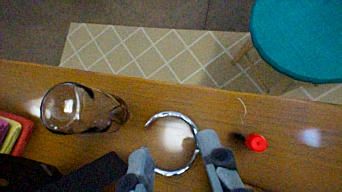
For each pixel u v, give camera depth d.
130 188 0.103
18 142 0.251
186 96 0.220
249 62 0.773
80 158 0.239
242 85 0.936
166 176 0.206
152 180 0.121
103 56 1.162
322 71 0.437
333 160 0.178
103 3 1.237
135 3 1.178
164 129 0.220
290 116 0.192
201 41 1.027
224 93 0.211
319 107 0.187
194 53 1.025
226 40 0.994
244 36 0.976
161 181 0.211
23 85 0.282
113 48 1.155
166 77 1.040
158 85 0.231
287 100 0.195
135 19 1.158
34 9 1.370
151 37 1.105
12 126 0.241
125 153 0.226
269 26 0.482
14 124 0.243
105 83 0.250
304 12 0.468
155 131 0.222
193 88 0.220
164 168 0.212
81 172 0.181
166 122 0.221
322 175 0.178
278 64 0.462
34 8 1.371
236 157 0.197
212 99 0.213
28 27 1.355
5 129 0.233
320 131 0.184
